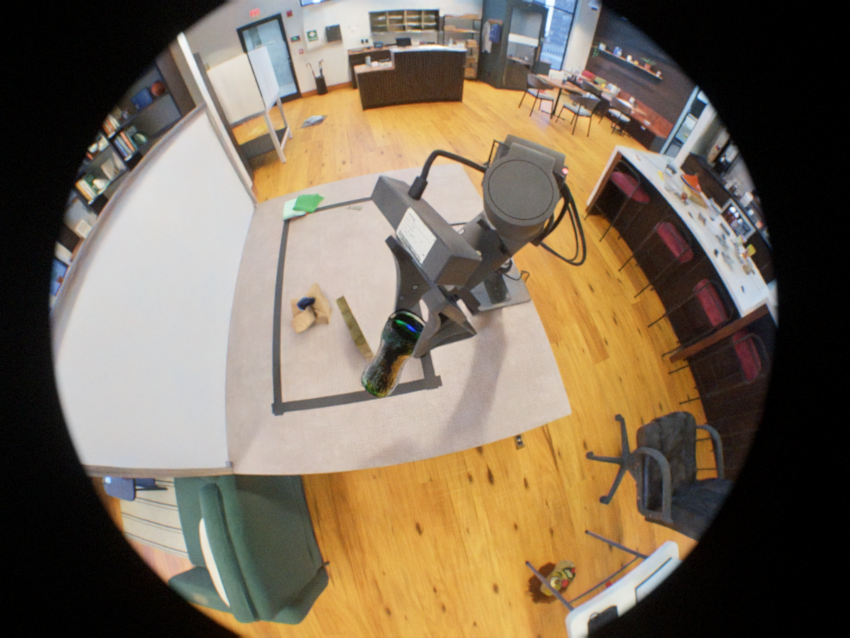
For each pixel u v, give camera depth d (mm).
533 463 1311
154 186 423
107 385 263
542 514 1154
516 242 233
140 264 398
